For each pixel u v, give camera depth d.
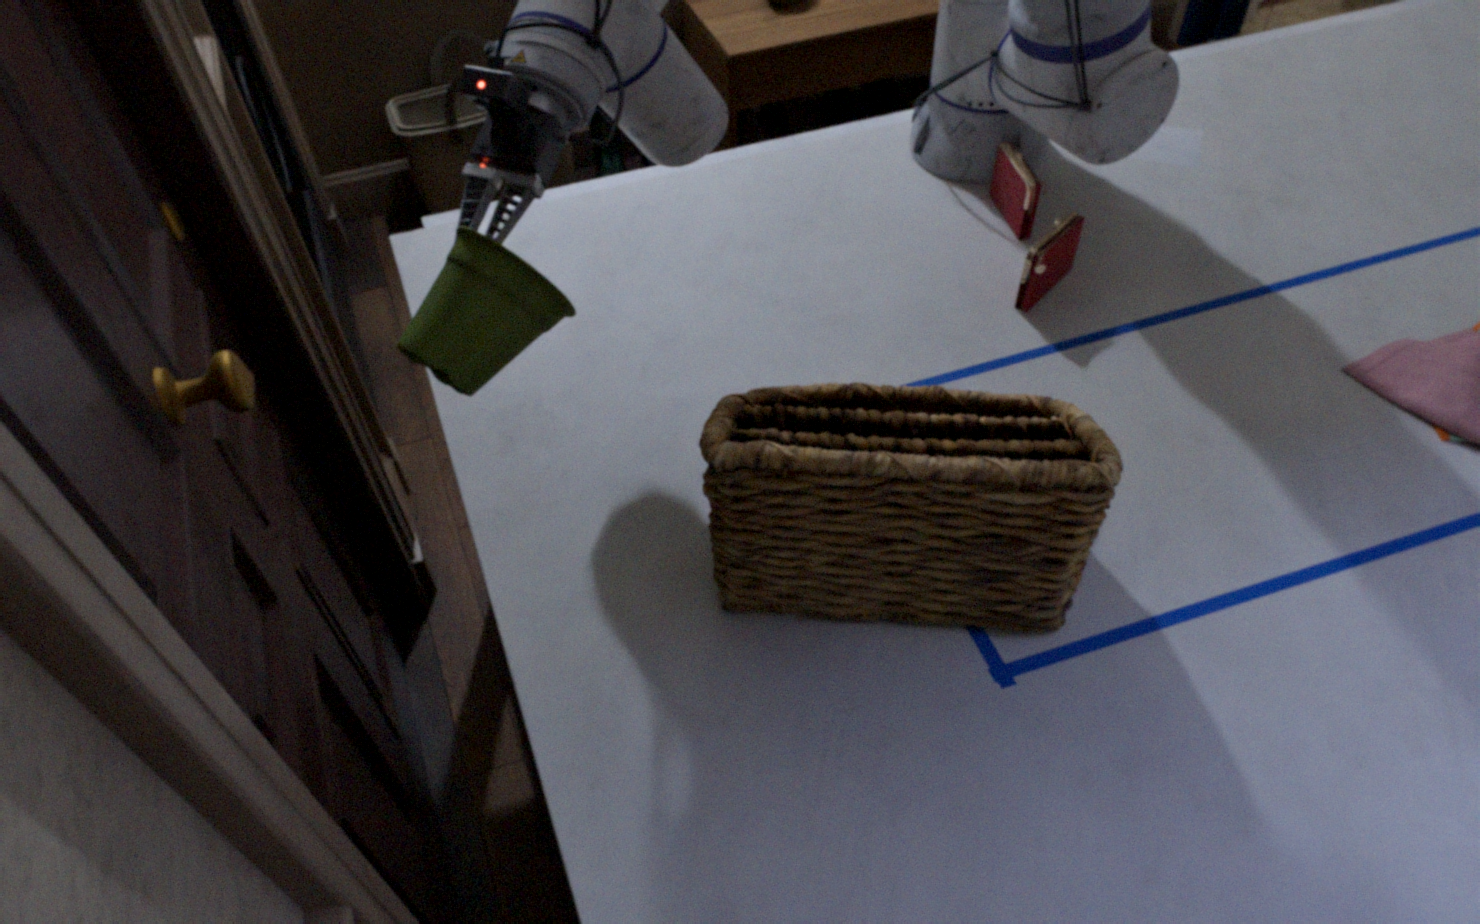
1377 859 0.935
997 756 1.010
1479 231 1.493
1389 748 1.002
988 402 1.145
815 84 2.704
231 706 0.656
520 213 0.950
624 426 1.305
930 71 3.195
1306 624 1.092
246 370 1.013
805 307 1.437
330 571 1.575
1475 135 1.644
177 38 1.228
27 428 0.678
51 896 0.394
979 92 1.512
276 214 1.711
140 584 0.799
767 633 1.106
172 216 1.239
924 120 1.617
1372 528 1.168
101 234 0.983
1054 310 1.416
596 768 1.015
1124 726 1.025
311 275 1.812
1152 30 3.365
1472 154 1.612
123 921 0.443
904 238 1.527
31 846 0.392
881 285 1.461
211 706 0.619
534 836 1.772
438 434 2.378
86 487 0.743
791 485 0.940
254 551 1.145
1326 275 1.443
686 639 1.105
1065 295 1.435
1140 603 1.115
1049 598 1.038
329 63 2.604
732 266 1.499
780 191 1.611
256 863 0.623
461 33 2.639
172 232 1.240
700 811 0.984
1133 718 1.030
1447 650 1.067
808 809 0.982
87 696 0.468
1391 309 1.395
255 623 1.067
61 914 0.397
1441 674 1.050
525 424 1.313
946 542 0.992
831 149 1.679
